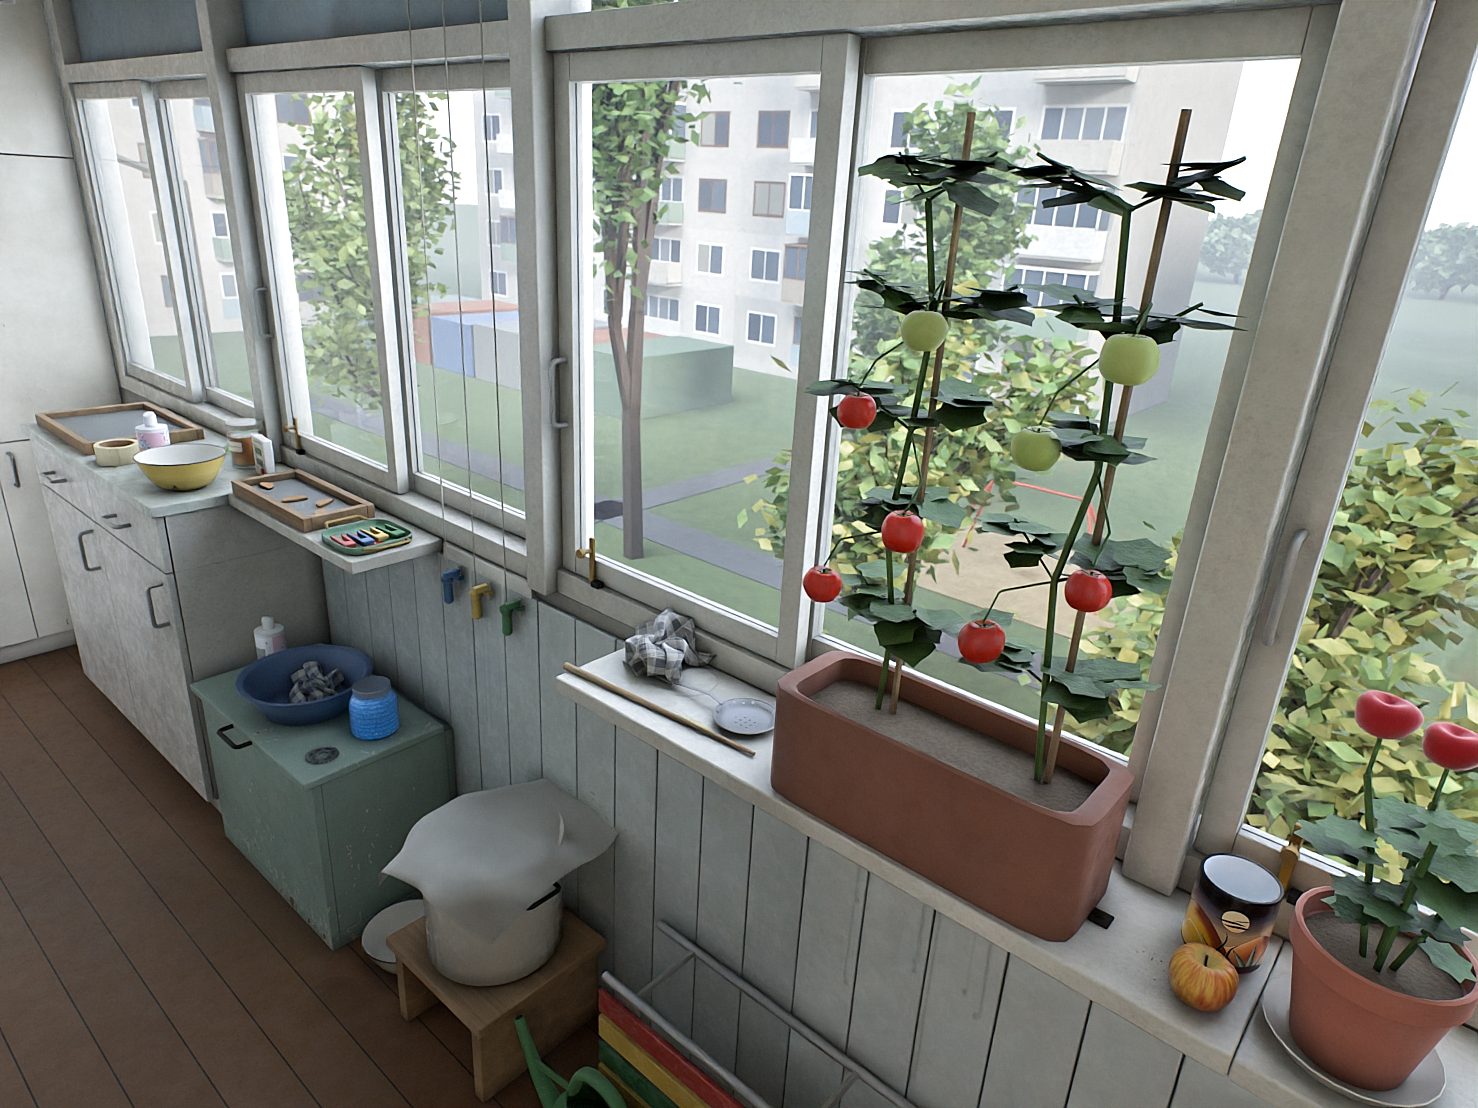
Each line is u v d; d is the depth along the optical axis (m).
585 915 2.084
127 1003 2.039
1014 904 1.065
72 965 2.127
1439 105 0.828
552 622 1.891
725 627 1.594
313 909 2.219
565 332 1.682
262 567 2.457
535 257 1.622
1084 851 1.010
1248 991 1.004
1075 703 1.014
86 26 2.870
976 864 1.085
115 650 2.777
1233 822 1.100
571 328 1.669
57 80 2.985
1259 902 0.975
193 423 2.930
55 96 2.992
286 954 2.184
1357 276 0.895
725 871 1.715
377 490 2.271
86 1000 2.042
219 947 2.194
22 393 3.136
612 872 1.968
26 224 3.024
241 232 2.363
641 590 1.719
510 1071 1.894
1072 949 1.045
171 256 2.800
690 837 1.761
